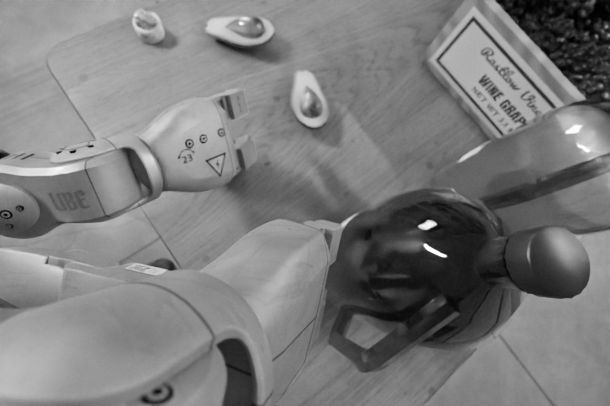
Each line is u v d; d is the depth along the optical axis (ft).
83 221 0.703
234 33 1.627
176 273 0.309
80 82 1.516
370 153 1.684
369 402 1.384
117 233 3.611
